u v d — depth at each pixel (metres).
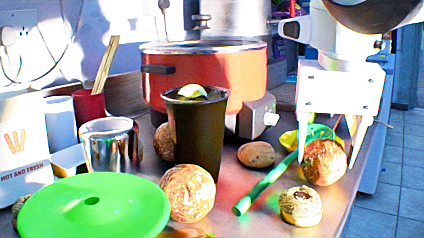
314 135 0.548
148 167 0.518
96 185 0.334
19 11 0.571
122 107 0.819
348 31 0.296
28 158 0.403
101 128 0.431
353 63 0.321
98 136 0.406
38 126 0.411
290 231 0.327
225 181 0.458
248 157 0.494
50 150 0.583
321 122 0.685
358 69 0.325
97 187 0.330
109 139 0.405
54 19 0.669
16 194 0.391
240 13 0.857
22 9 0.607
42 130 0.416
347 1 0.193
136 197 0.309
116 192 0.319
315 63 0.364
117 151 0.413
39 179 0.417
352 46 0.301
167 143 0.501
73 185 0.331
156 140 0.513
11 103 0.378
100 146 0.407
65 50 0.702
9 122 0.379
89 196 0.292
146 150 0.590
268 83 0.925
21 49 0.586
